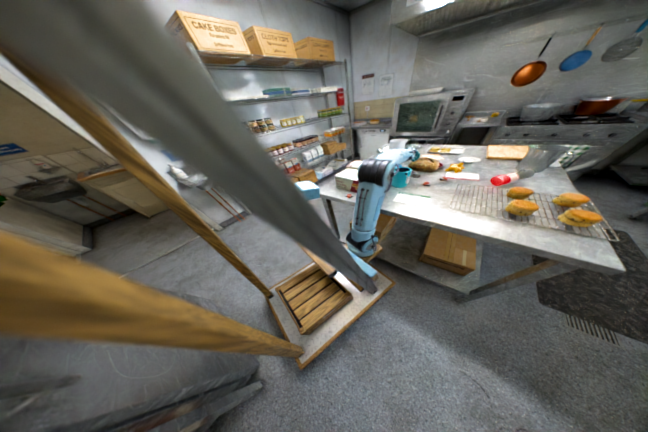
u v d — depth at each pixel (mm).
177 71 67
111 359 421
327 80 2289
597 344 804
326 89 1972
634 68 1420
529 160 772
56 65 52
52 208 2089
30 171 1877
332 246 253
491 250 1311
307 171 2359
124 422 379
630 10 1267
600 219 445
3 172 1767
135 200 2268
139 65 64
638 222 1367
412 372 800
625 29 1325
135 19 55
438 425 667
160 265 1609
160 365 488
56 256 101
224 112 83
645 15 1251
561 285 1037
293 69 1863
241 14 1348
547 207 584
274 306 1004
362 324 992
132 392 387
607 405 659
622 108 1550
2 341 327
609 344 800
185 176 1447
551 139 1585
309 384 807
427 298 1071
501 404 691
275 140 2060
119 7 53
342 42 2217
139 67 64
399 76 2310
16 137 1747
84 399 327
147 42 59
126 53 61
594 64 1501
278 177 124
